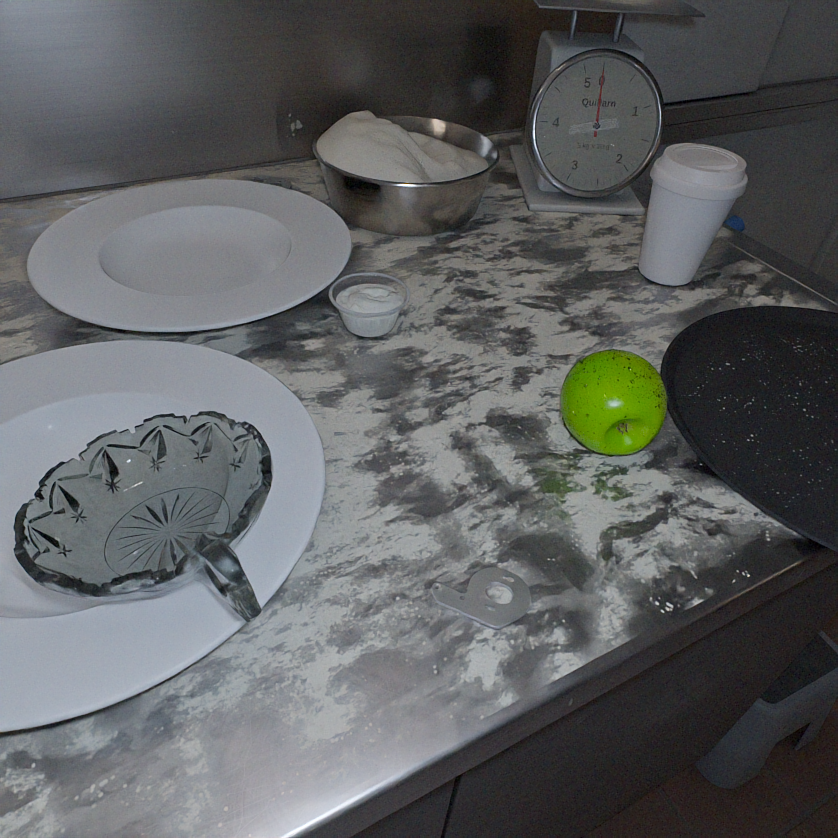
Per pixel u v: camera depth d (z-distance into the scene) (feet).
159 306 1.801
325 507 1.465
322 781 1.047
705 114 4.044
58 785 1.024
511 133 3.364
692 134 4.099
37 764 1.045
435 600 1.295
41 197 2.544
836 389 1.881
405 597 1.305
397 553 1.382
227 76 2.599
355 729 1.110
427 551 1.391
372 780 1.052
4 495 1.398
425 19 2.825
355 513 1.457
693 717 2.526
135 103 2.506
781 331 2.094
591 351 1.961
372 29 2.748
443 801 1.534
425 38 2.877
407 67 2.920
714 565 1.402
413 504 1.486
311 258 2.039
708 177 1.980
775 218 5.327
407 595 1.309
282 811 1.013
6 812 0.993
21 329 1.904
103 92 2.435
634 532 1.458
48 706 0.979
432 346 1.942
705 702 2.437
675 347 1.952
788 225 5.481
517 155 3.050
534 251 2.422
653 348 1.992
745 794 3.812
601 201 2.709
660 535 1.454
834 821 3.727
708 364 1.940
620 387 1.469
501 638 1.249
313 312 2.047
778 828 3.688
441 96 3.084
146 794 1.021
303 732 1.101
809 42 4.260
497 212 2.651
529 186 2.787
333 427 1.658
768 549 1.441
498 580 1.332
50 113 2.398
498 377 1.846
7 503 1.387
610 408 1.469
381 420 1.689
